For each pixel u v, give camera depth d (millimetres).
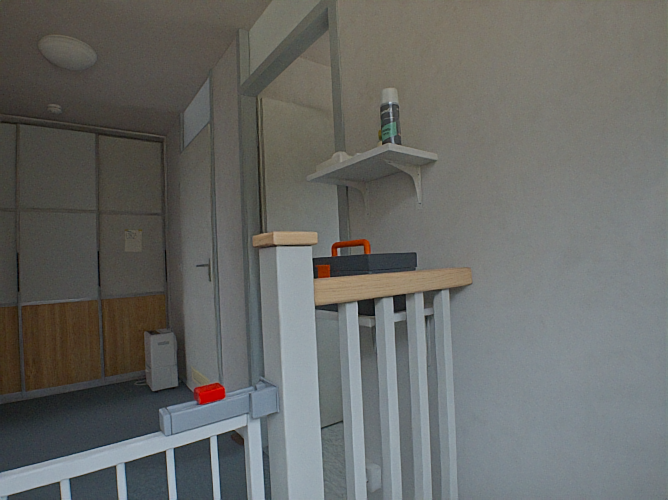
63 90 2592
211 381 2512
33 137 2984
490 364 860
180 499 1543
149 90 2704
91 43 2075
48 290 2998
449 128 941
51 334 2989
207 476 1721
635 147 622
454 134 930
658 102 591
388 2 1106
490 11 836
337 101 1308
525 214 788
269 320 591
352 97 1258
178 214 3271
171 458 492
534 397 776
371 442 1211
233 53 2147
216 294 2420
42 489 1612
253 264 2019
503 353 834
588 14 671
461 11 900
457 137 923
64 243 3088
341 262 901
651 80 598
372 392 1203
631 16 615
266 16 1894
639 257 622
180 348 3325
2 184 2866
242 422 552
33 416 2490
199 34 2079
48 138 3050
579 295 703
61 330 3034
